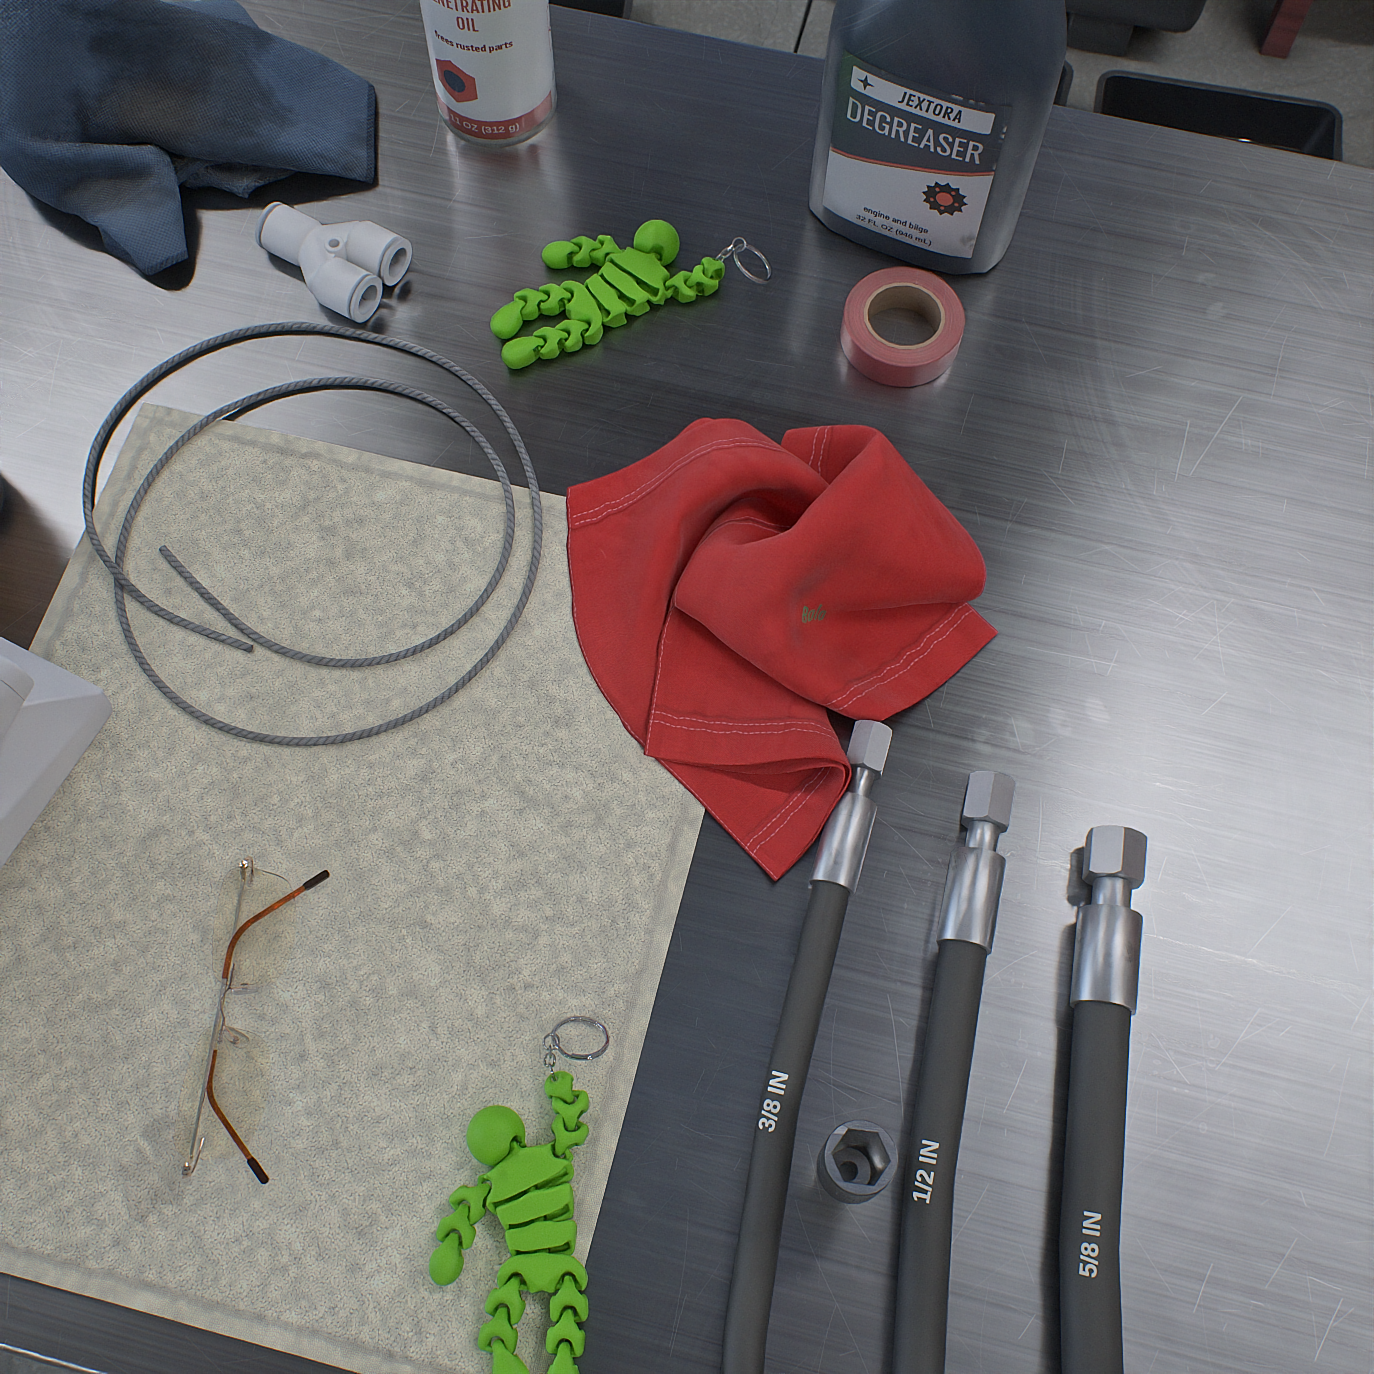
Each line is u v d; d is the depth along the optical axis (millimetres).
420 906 708
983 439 811
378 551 779
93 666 754
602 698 749
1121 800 733
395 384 815
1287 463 806
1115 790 735
